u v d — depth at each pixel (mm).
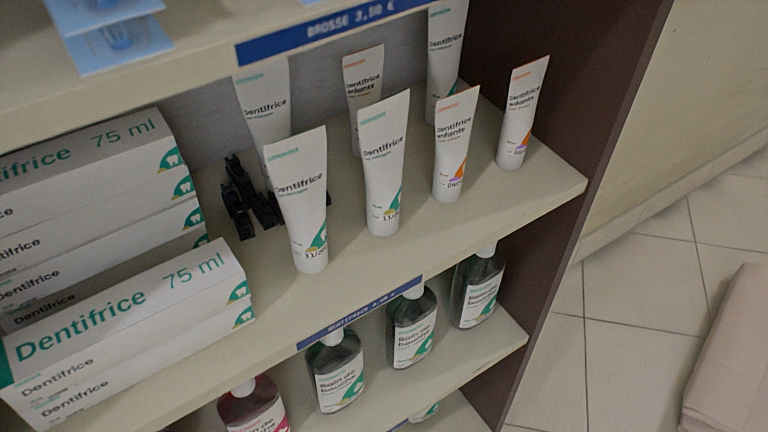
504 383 988
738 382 1209
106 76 252
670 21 1008
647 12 475
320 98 651
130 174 436
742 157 1769
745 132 1658
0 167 409
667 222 1615
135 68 256
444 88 625
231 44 274
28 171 406
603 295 1452
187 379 458
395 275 527
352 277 525
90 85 249
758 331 1293
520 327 860
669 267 1512
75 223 439
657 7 465
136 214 467
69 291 479
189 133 582
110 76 252
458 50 609
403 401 783
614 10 500
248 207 576
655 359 1337
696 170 1611
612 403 1265
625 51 508
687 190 1664
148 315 413
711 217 1630
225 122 598
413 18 653
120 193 446
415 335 748
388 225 545
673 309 1427
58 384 403
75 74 252
